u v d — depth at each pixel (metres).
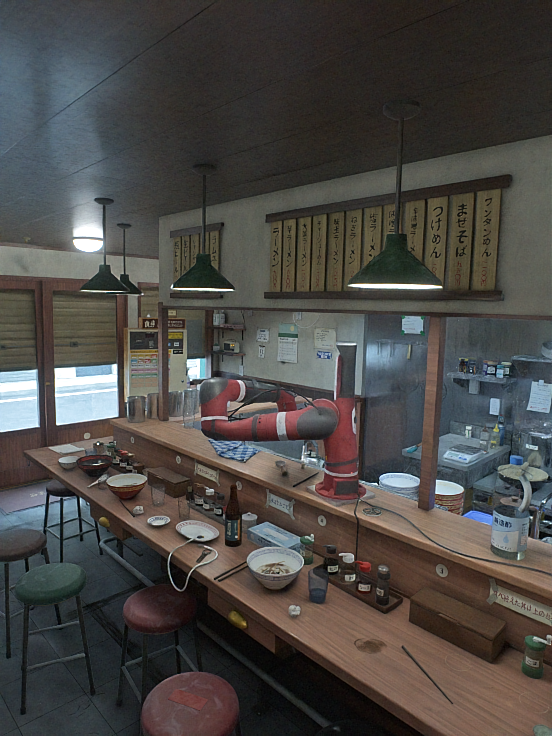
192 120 1.453
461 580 1.546
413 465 3.547
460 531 1.701
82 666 2.429
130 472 2.891
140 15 0.916
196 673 1.680
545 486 3.274
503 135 1.502
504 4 0.850
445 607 1.502
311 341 5.195
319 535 1.974
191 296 2.846
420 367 4.301
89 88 1.239
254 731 2.077
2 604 2.910
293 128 1.503
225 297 2.663
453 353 4.074
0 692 2.234
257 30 0.963
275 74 1.150
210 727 1.458
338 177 2.059
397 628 1.526
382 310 1.957
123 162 1.900
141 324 5.094
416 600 1.538
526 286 1.562
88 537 3.810
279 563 1.836
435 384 1.810
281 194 2.312
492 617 1.453
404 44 0.999
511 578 1.416
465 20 0.905
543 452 3.329
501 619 1.459
